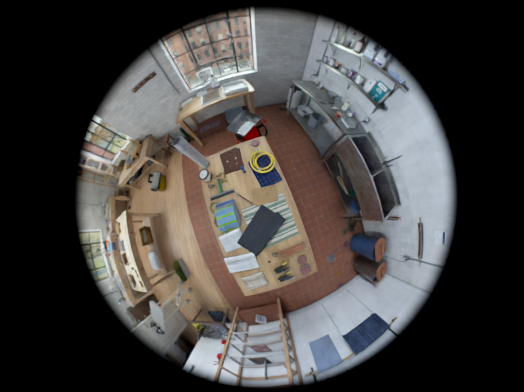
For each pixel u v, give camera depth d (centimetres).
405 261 54.9
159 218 160.9
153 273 136.6
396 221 82.4
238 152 88.7
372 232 136.1
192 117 147.3
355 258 151.1
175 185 172.4
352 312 73.6
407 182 58.1
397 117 40.8
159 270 123.5
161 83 54.9
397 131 49.6
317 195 170.7
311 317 103.9
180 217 162.7
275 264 74.7
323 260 152.9
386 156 79.3
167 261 146.2
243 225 79.5
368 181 88.1
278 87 156.6
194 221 162.2
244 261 74.4
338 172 157.1
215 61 72.2
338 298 117.5
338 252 154.6
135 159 110.0
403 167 59.1
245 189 83.8
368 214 99.1
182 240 155.9
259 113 199.8
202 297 136.4
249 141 90.9
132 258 66.6
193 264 149.0
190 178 174.5
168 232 157.1
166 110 103.8
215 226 79.0
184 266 143.2
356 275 143.9
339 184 153.7
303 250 76.5
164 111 102.6
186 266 147.4
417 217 47.4
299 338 69.5
